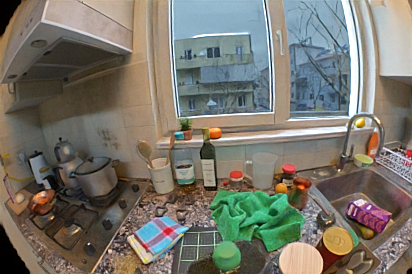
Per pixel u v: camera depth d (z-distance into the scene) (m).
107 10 0.308
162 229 0.364
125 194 0.550
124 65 0.541
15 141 0.370
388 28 0.328
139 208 0.480
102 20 0.302
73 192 0.497
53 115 0.604
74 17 0.193
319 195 0.471
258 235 0.351
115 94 0.578
